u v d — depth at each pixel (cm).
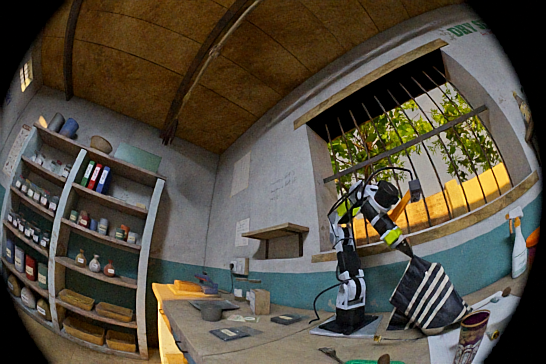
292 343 33.2
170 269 150.8
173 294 80.6
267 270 102.5
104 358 39.2
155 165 147.2
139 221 145.1
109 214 123.5
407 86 73.2
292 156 118.7
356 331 32.9
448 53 32.1
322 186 102.3
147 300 120.5
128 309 99.4
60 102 80.7
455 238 32.7
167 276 145.6
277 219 110.9
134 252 131.0
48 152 72.4
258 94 153.4
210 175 224.3
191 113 171.7
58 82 64.0
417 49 50.8
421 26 42.8
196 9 70.1
